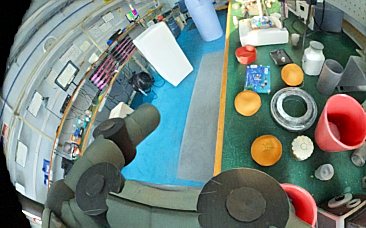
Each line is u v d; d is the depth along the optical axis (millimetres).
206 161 1085
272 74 357
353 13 224
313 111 243
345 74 216
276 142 218
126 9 1800
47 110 568
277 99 289
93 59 1228
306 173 205
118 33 1583
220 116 342
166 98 1723
